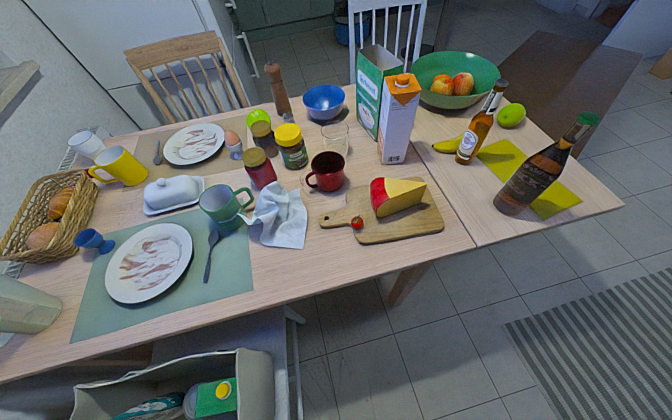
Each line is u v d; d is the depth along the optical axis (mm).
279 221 610
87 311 534
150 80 1216
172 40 993
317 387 1041
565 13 2729
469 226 577
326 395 1023
